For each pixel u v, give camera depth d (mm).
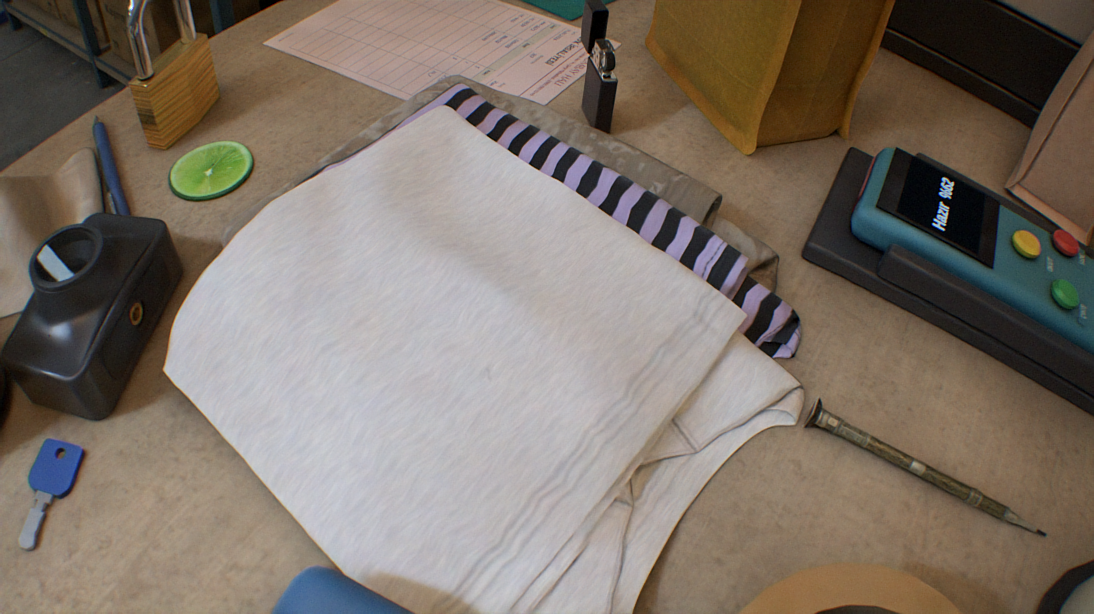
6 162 1729
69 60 2085
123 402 285
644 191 341
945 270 339
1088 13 410
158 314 313
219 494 265
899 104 486
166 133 387
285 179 381
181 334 277
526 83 451
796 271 364
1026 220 360
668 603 253
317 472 258
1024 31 451
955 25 487
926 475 285
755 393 303
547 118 387
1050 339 309
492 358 282
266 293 281
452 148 346
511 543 249
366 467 256
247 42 474
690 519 275
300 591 205
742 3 371
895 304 355
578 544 252
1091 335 309
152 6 1553
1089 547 269
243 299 280
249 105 424
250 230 297
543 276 308
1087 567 254
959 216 349
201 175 377
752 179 408
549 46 483
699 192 352
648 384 291
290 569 249
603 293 306
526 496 256
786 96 400
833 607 201
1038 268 333
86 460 266
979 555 267
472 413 270
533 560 247
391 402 268
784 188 406
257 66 453
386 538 245
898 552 268
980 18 469
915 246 342
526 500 255
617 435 273
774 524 275
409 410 267
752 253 353
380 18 498
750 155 423
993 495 286
